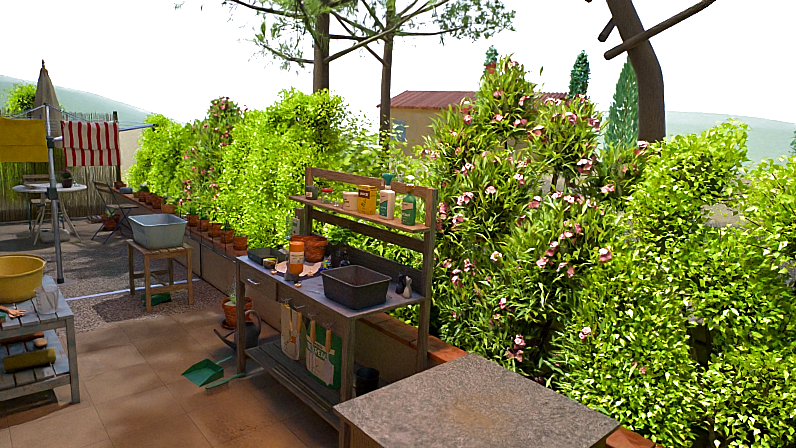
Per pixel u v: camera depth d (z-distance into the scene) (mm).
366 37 8593
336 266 3024
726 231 2398
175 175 6914
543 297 2734
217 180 6161
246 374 3415
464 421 1903
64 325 2861
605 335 2478
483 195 3104
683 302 2278
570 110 2976
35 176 7054
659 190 2383
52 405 2936
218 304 4676
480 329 3350
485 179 3033
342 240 3000
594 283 2636
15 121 3971
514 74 3209
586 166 2715
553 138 2898
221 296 4892
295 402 3105
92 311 4353
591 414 1999
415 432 1817
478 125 3377
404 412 1942
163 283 4585
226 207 5843
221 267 4980
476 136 3115
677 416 2337
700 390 2457
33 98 7868
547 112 3017
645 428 2445
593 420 1957
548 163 2988
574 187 3037
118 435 2696
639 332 2500
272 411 2996
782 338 2126
